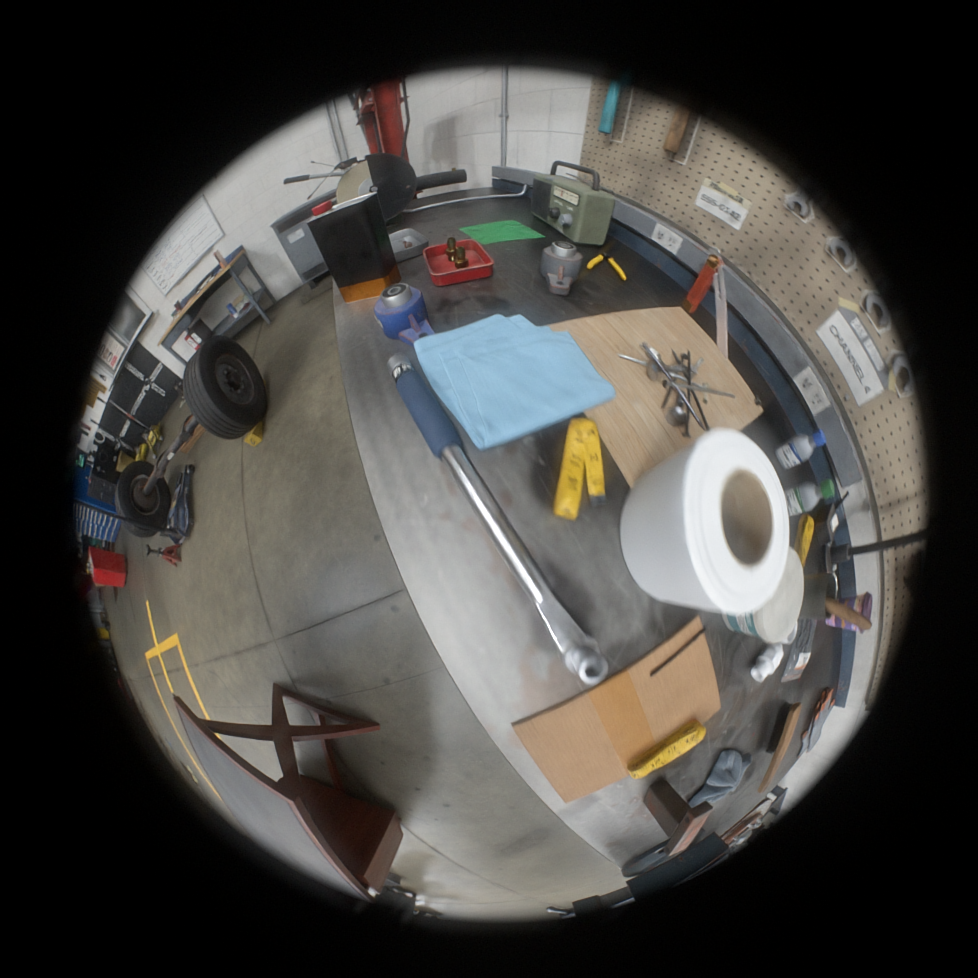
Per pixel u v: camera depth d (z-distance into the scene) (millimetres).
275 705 688
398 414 280
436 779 788
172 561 933
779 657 164
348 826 384
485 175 612
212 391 754
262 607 1002
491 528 224
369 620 1027
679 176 158
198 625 894
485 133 352
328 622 1013
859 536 166
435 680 964
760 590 129
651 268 402
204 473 1212
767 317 233
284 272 1519
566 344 303
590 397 272
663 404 282
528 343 298
